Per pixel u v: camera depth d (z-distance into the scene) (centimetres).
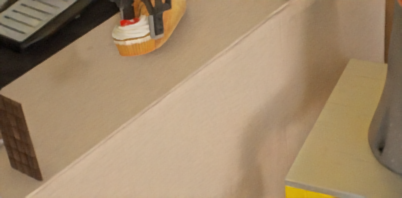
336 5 219.1
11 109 164.6
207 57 194.8
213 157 205.2
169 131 191.8
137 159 187.7
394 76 183.0
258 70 206.3
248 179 217.6
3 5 209.6
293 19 209.1
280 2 206.4
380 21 235.5
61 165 175.4
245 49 200.5
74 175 176.5
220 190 211.1
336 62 227.4
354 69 213.5
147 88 189.4
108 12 209.5
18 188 172.1
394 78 183.1
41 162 176.6
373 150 192.8
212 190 209.1
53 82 193.7
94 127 182.3
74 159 176.3
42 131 182.9
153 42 165.3
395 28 183.2
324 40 220.7
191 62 194.1
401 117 184.6
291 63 214.3
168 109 189.3
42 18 205.0
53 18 204.3
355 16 226.3
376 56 240.1
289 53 212.4
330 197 188.8
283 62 211.9
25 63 198.8
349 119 201.6
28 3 209.8
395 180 187.4
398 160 187.6
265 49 205.5
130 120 182.9
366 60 237.0
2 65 199.1
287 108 219.2
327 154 194.5
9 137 170.4
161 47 198.8
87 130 181.9
